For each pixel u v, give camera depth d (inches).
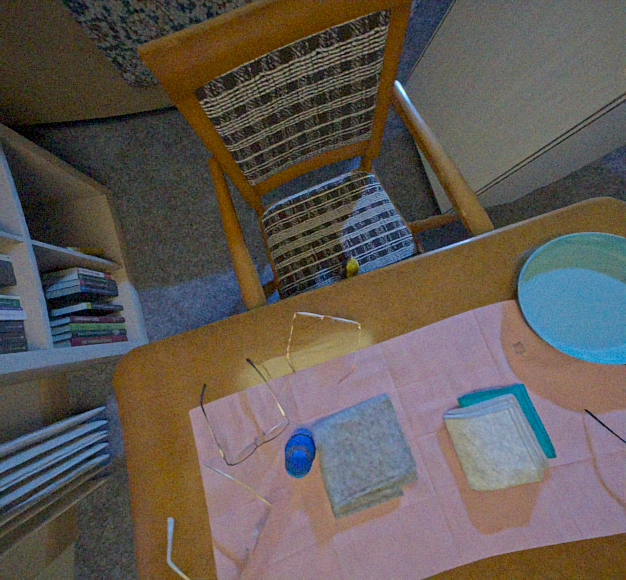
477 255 22.61
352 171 36.45
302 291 33.39
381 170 54.95
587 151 39.61
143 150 55.19
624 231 22.84
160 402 21.06
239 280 24.80
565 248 22.38
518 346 21.46
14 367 31.03
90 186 49.24
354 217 34.68
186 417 20.91
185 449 20.63
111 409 48.98
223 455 19.56
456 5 39.55
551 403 21.09
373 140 32.16
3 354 30.56
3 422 41.71
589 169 54.76
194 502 20.21
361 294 22.17
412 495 20.24
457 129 42.01
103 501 47.29
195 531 20.00
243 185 30.32
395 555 19.81
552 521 20.18
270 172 30.26
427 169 48.12
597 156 43.89
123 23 39.20
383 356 21.48
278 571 19.68
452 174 26.18
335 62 23.84
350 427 20.14
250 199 32.32
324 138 29.42
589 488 20.46
